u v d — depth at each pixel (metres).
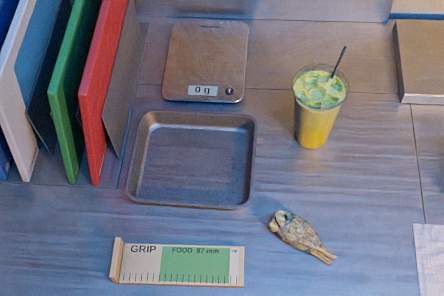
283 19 1.192
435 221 0.933
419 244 0.912
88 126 0.811
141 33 1.183
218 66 1.110
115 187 0.988
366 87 1.089
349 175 0.987
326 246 0.918
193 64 1.116
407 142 1.018
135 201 0.943
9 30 0.808
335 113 0.917
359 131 1.035
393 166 0.993
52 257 0.929
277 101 1.080
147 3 1.184
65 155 0.896
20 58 0.843
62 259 0.926
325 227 0.936
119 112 0.999
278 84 1.102
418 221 0.935
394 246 0.913
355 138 1.027
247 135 1.039
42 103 0.969
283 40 1.163
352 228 0.933
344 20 1.180
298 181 0.985
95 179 0.964
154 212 0.965
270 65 1.129
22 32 0.835
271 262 0.908
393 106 1.062
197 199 0.974
